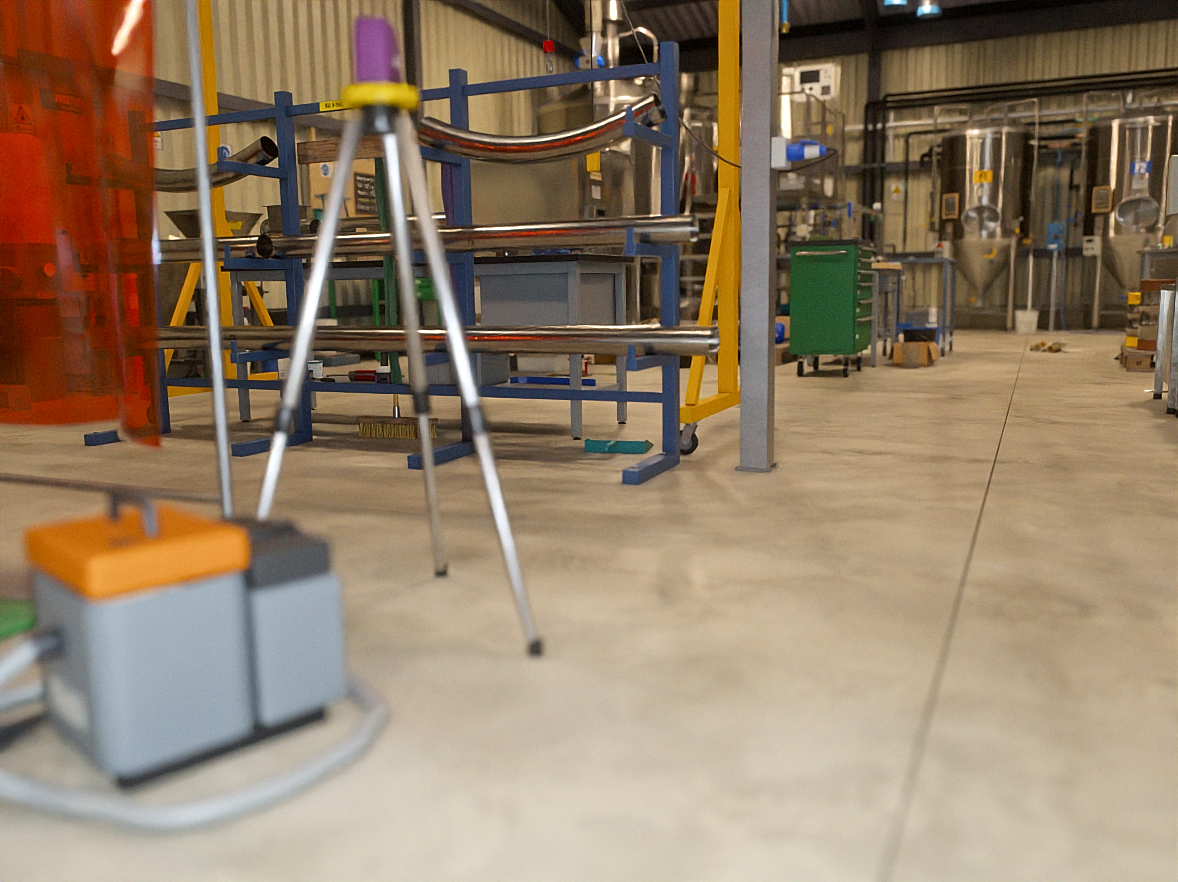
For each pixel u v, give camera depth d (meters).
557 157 3.470
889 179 13.899
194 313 8.001
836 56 13.955
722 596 2.119
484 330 3.688
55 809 1.261
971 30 13.090
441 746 1.447
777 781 1.327
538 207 7.260
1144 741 1.420
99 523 1.453
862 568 2.307
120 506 1.462
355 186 9.774
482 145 3.562
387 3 10.296
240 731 1.421
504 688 1.653
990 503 2.951
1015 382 6.421
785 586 2.181
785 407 5.315
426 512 2.969
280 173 4.167
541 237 3.485
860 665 1.724
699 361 3.899
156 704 1.329
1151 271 9.598
